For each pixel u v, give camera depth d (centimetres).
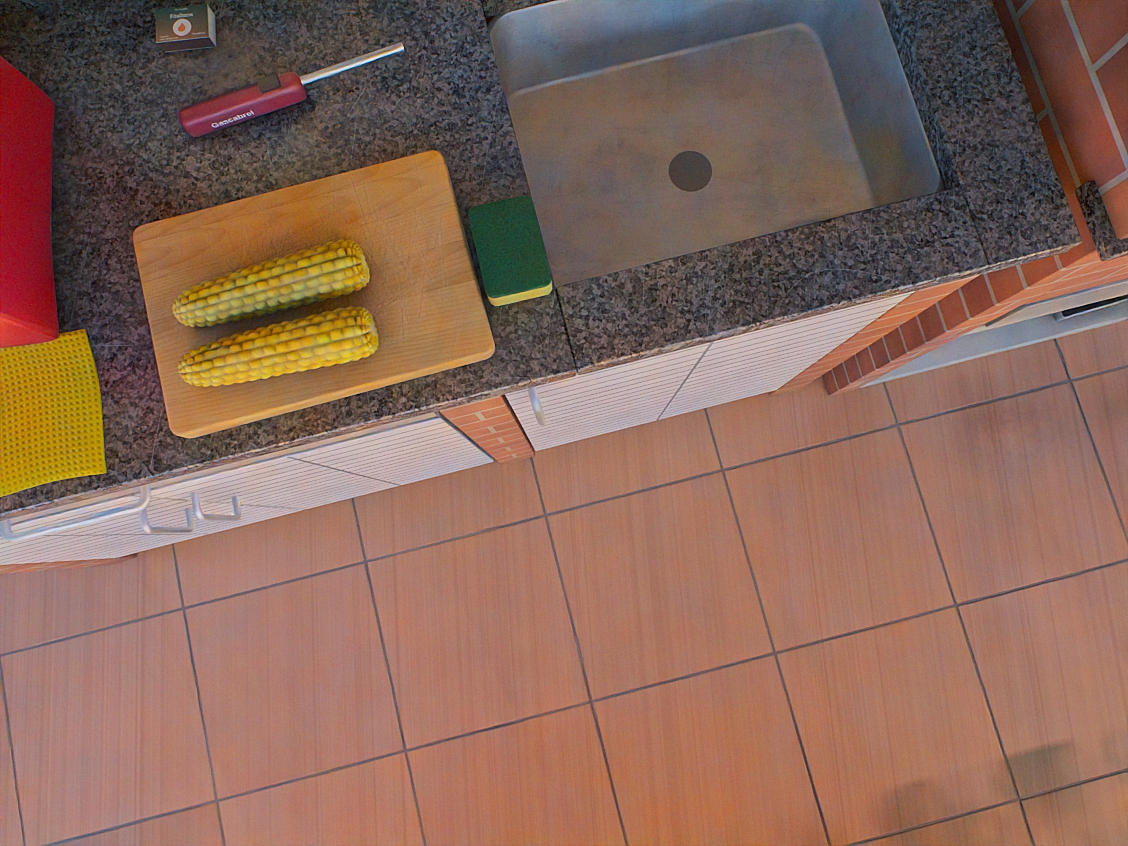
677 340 71.8
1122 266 91.5
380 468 121.4
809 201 92.0
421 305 70.2
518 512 159.0
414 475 141.1
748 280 72.6
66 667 155.2
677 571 156.8
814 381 162.5
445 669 154.4
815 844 148.7
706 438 161.0
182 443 70.7
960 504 158.4
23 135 70.5
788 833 149.1
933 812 149.4
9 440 70.8
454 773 151.4
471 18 77.0
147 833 150.2
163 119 75.6
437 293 70.4
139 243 71.4
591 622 155.5
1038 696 152.5
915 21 76.5
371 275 70.7
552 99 94.3
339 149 75.0
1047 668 153.3
